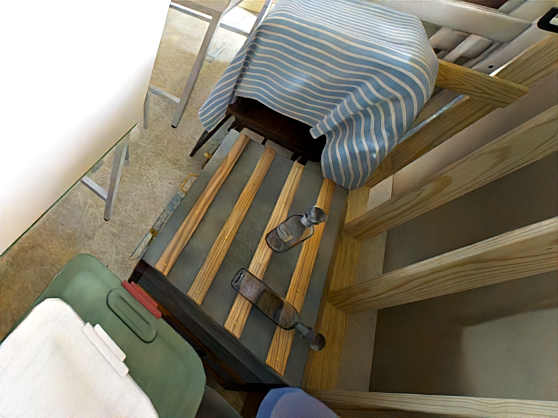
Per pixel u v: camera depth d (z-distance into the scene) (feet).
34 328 1.716
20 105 1.321
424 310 3.288
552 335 2.136
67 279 2.432
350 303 3.680
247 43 3.638
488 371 2.390
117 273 4.210
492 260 2.413
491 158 3.016
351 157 3.420
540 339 2.188
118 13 1.572
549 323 2.189
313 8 3.573
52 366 1.606
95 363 1.622
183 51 8.451
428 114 4.174
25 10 1.058
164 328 2.215
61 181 2.172
